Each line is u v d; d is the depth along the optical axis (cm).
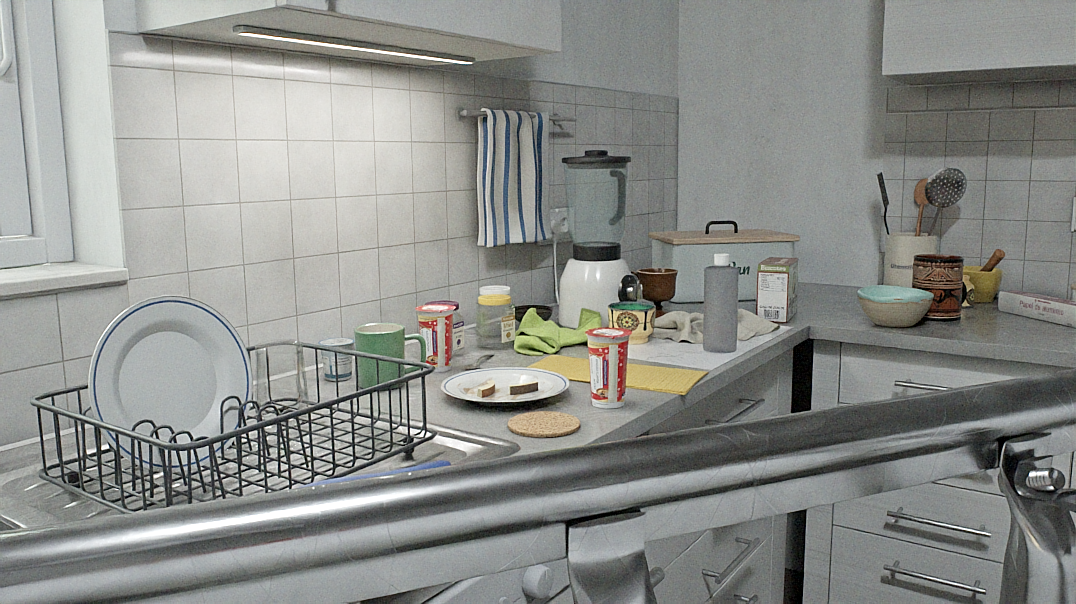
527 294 200.9
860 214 233.0
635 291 175.7
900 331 174.7
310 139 144.4
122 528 17.9
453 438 109.9
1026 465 27.8
